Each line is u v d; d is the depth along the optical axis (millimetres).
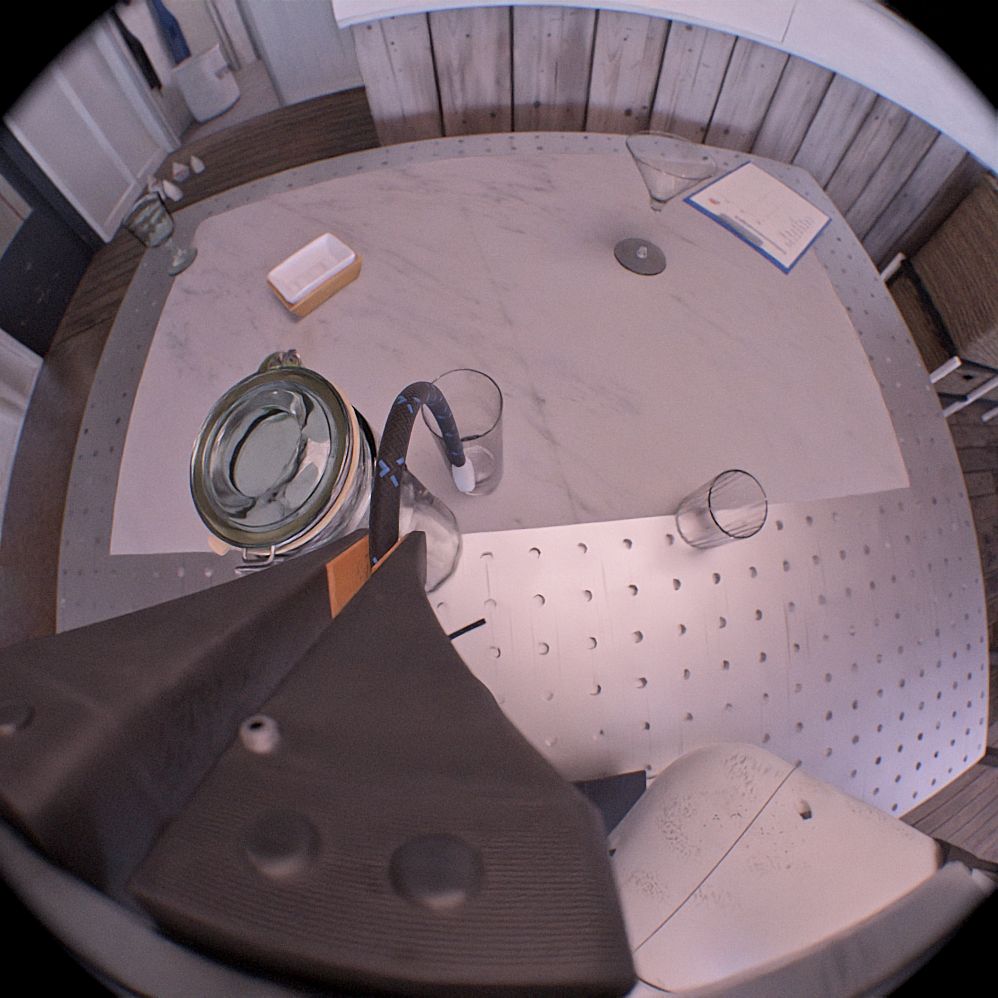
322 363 522
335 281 525
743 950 97
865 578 430
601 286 544
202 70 1650
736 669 412
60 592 446
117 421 523
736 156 664
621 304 535
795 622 422
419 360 517
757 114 690
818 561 441
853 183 813
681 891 131
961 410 1266
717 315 531
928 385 506
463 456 200
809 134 701
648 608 435
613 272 551
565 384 503
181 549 461
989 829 704
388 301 545
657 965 111
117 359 555
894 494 457
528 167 627
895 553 436
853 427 484
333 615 73
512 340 521
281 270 520
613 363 510
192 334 552
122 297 1543
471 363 514
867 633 411
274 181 659
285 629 54
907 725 370
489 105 750
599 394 499
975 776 822
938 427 484
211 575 453
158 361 543
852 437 480
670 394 498
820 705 393
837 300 546
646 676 416
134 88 1333
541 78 677
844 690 395
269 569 63
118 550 462
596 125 807
